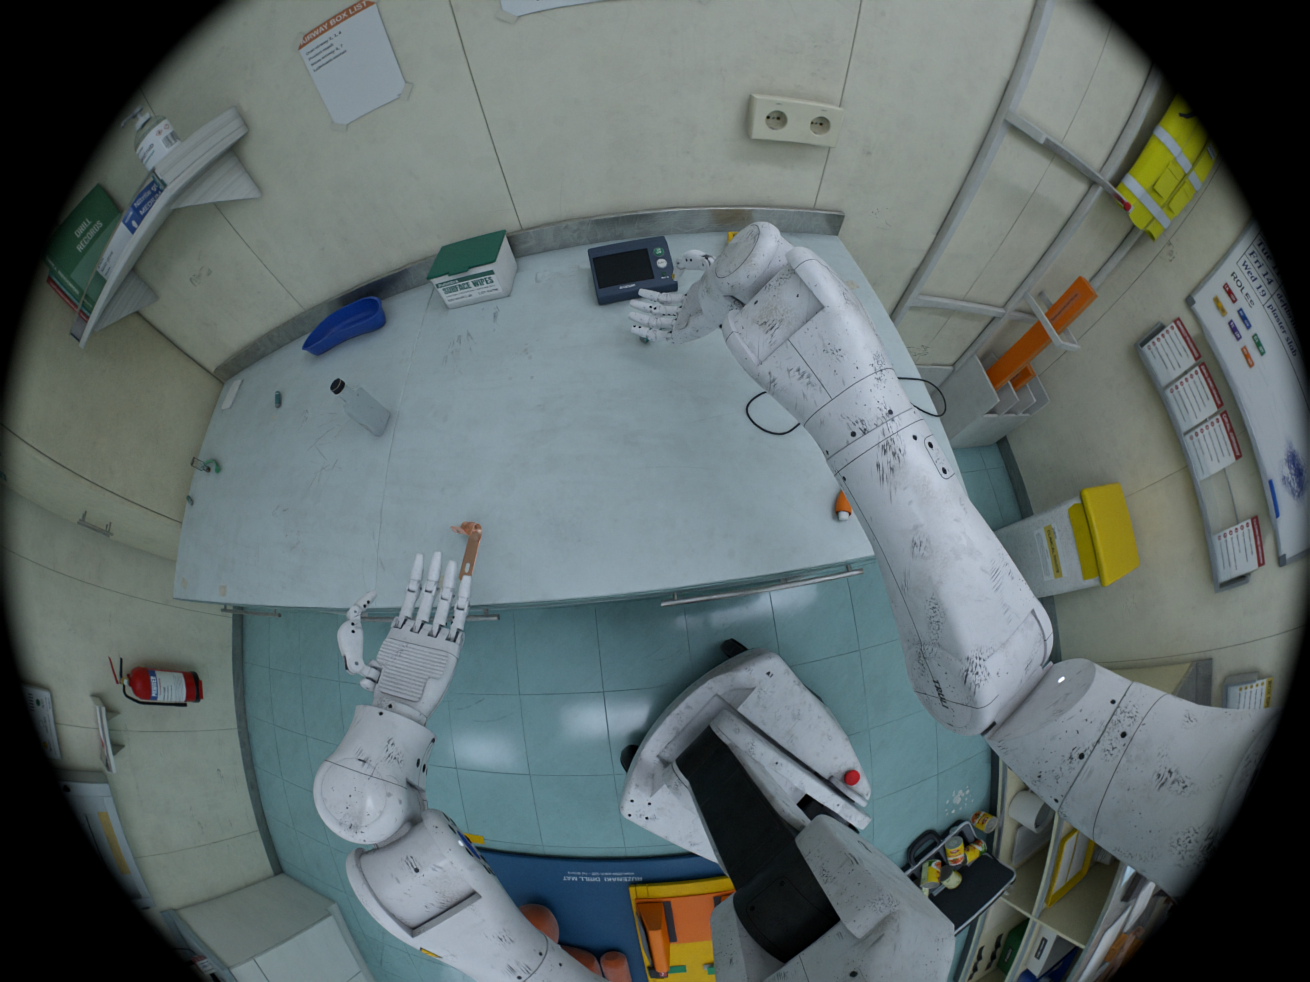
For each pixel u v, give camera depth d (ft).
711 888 2.681
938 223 1.970
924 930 0.387
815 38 0.884
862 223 2.098
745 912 0.834
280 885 1.967
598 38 0.935
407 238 1.833
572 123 1.398
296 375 2.023
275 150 0.825
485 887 0.519
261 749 3.230
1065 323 2.137
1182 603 1.264
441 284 1.833
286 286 1.741
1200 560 1.071
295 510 1.639
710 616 3.952
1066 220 1.476
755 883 0.954
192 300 1.295
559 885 2.823
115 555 1.541
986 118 1.013
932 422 1.646
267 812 2.796
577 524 1.548
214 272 1.250
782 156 1.658
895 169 1.619
